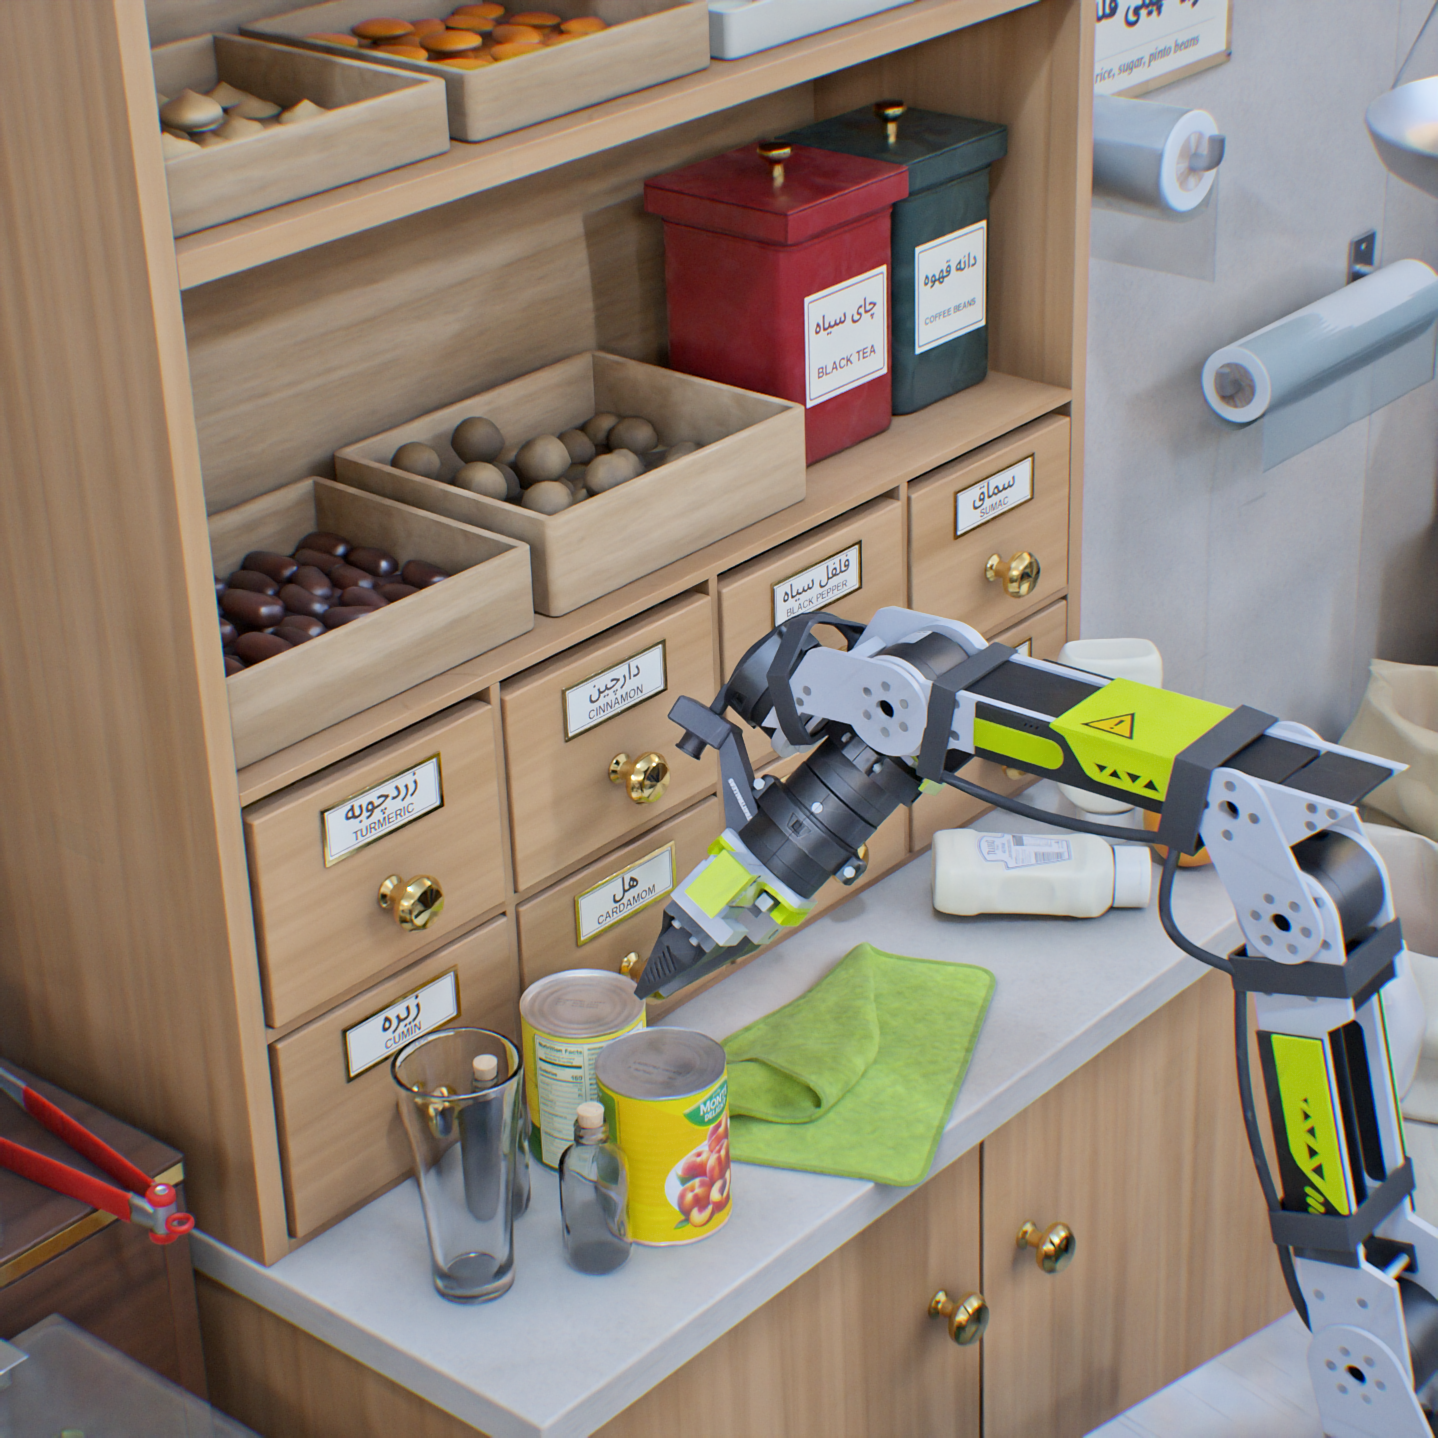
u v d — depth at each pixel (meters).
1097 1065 2.007
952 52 2.121
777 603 1.950
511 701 1.778
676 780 1.919
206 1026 1.705
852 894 2.113
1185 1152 2.137
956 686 1.629
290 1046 1.713
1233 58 2.663
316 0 1.836
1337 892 1.535
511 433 2.027
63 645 1.664
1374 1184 1.644
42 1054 1.837
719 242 1.992
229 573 1.867
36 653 1.684
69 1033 1.807
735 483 1.924
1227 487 2.857
